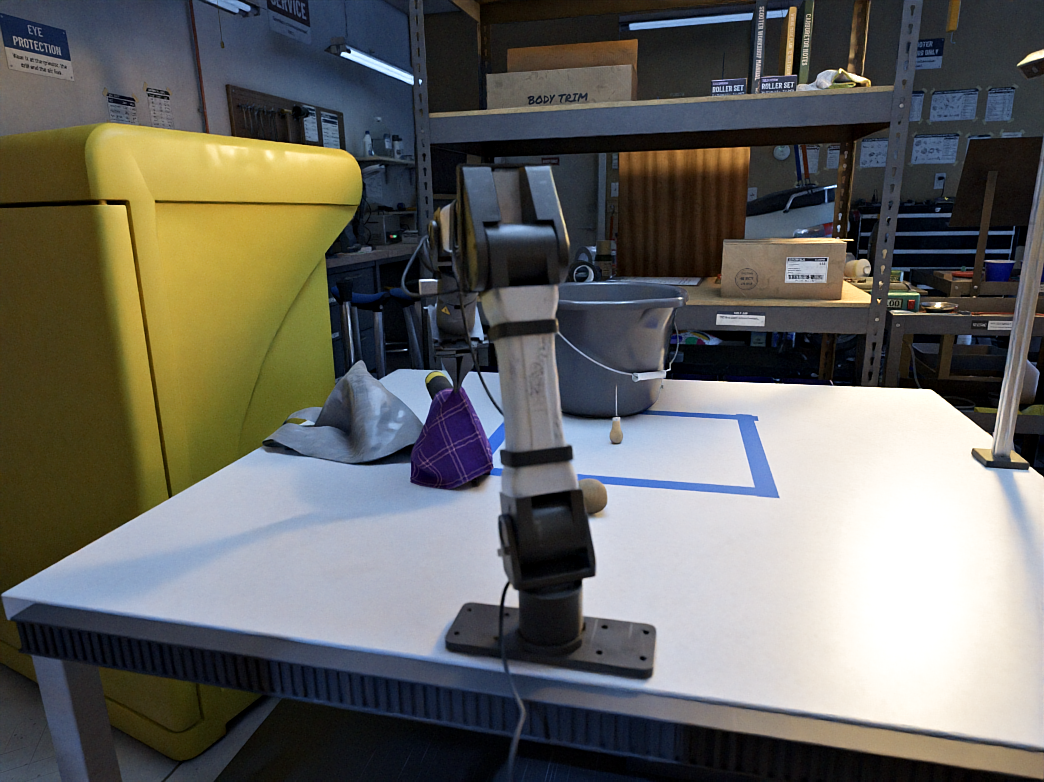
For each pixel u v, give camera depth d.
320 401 1.723
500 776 1.118
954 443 1.168
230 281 1.428
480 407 1.438
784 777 0.550
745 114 1.633
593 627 0.664
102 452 1.319
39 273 1.288
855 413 1.343
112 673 1.496
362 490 1.026
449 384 1.120
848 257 2.654
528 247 0.627
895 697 0.577
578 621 0.633
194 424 1.387
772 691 0.587
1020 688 0.584
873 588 0.739
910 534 0.855
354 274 3.934
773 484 1.014
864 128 1.964
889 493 0.975
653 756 0.574
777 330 1.740
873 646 0.643
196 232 1.347
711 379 2.105
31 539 1.543
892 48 4.947
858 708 0.565
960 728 0.541
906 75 1.528
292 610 0.721
